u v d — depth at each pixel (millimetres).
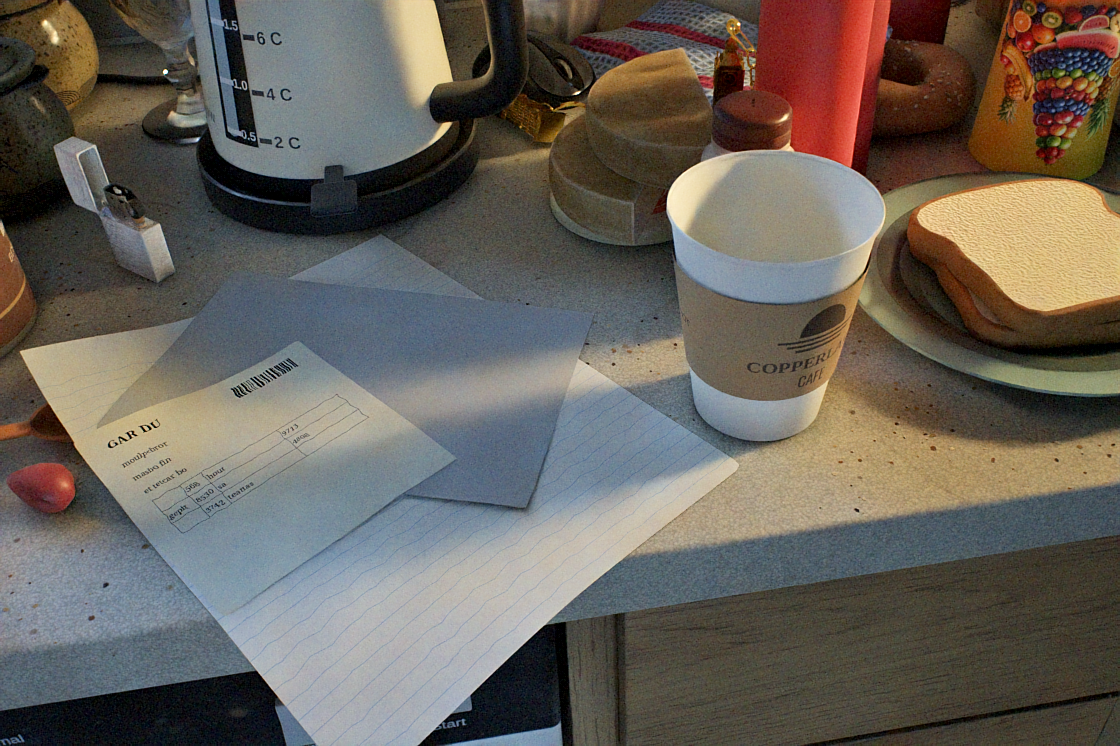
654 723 585
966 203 592
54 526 490
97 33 893
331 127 632
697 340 484
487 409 533
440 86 662
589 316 588
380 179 660
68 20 771
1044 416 514
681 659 552
